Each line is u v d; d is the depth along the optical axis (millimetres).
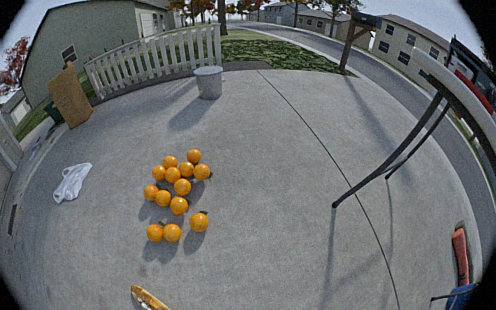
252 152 889
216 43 1550
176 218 635
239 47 2817
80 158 843
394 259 433
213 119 1086
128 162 830
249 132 998
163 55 1477
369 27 1241
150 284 429
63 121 1284
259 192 730
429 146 1034
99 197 658
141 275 447
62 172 694
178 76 1734
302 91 1432
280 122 1074
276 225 627
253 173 799
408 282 309
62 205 567
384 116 1296
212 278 480
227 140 949
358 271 449
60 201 566
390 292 321
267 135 983
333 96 1430
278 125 1051
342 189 731
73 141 985
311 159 862
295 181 768
